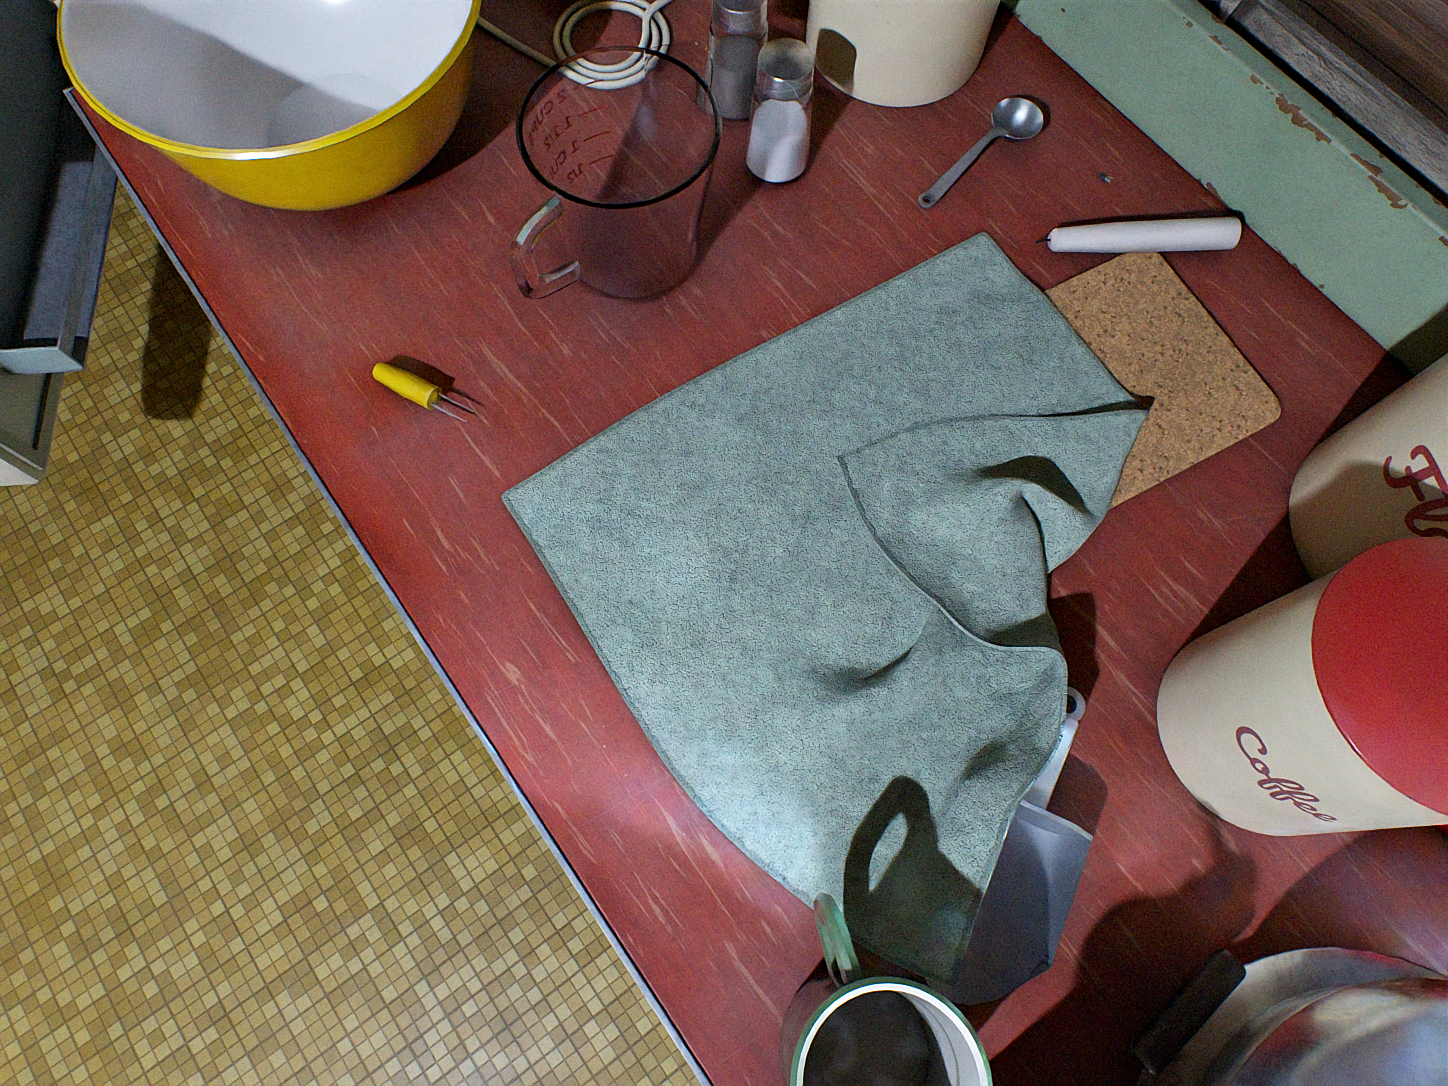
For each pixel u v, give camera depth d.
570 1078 1.256
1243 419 0.579
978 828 0.458
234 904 1.326
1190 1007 0.439
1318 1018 0.396
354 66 0.661
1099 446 0.557
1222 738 0.456
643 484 0.563
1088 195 0.642
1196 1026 0.436
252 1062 1.259
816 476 0.561
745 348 0.598
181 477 1.548
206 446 1.568
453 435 0.575
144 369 1.616
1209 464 0.574
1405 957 0.480
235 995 1.286
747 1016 0.468
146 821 1.363
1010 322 0.599
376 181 0.567
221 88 0.632
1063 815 0.502
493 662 0.527
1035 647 0.489
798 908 0.485
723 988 0.472
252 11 0.637
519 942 1.313
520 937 1.315
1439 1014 0.381
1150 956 0.479
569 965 1.303
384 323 0.602
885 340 0.597
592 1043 1.271
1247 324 0.608
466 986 1.293
